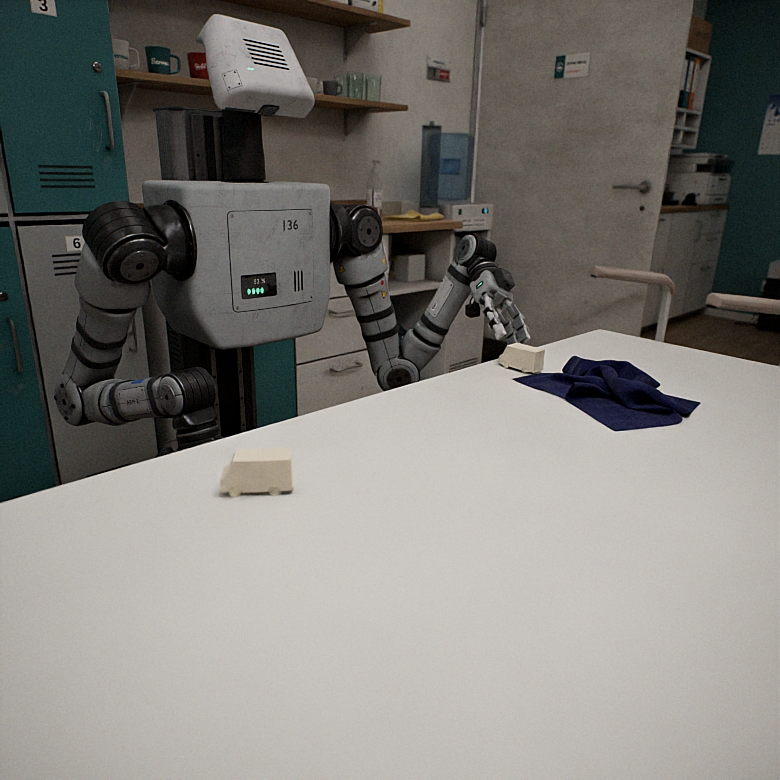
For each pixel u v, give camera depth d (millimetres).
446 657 455
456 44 3105
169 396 905
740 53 4723
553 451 798
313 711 407
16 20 1435
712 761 379
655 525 634
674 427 885
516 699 420
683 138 4615
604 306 3015
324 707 410
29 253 1575
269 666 442
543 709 413
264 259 1045
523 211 3225
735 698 425
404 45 2881
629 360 1203
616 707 416
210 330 1032
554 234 3125
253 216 1011
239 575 540
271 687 425
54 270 1625
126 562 554
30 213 1640
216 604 504
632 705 418
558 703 418
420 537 603
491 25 3128
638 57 2659
